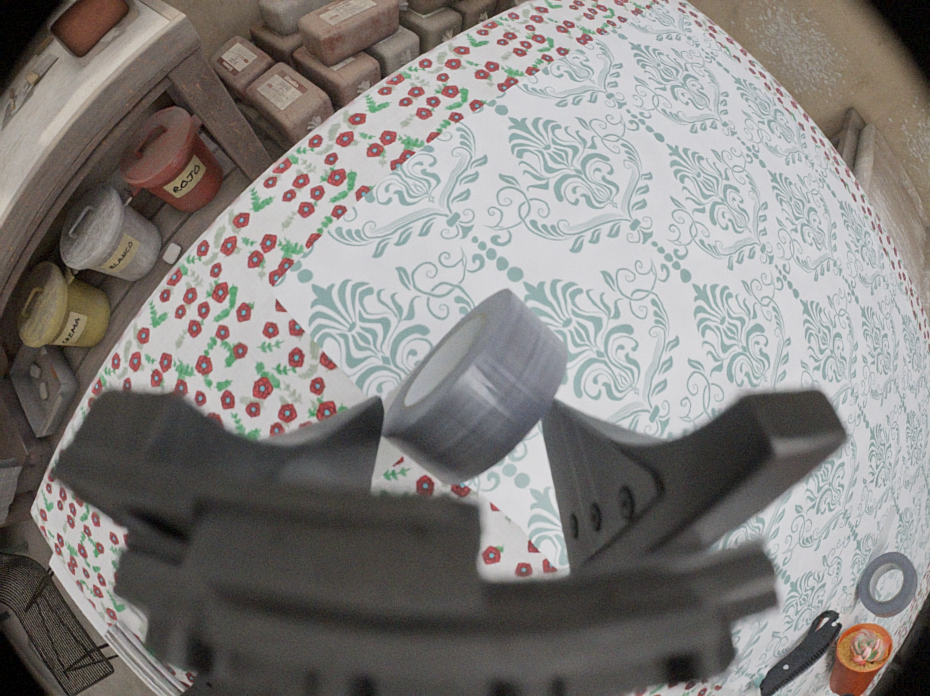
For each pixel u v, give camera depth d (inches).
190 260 9.66
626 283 10.61
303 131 38.80
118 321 37.27
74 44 13.40
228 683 7.19
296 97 36.34
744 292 10.89
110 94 16.16
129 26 15.86
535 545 9.71
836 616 9.34
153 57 16.97
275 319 9.74
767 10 23.32
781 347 10.87
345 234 10.08
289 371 9.65
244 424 9.41
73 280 30.55
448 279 10.19
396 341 9.93
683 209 11.04
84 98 15.05
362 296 9.96
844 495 10.68
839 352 11.28
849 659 8.75
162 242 38.74
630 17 12.10
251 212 9.95
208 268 9.70
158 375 9.27
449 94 10.82
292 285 9.83
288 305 9.77
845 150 21.99
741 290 10.88
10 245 15.40
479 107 10.85
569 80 11.14
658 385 10.41
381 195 10.27
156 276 38.30
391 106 10.62
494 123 10.78
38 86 14.66
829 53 21.34
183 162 31.05
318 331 9.78
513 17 11.47
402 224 10.23
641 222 10.79
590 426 4.00
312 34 32.34
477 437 5.10
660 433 10.29
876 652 7.76
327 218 10.12
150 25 15.98
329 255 9.99
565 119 10.92
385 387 9.79
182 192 34.46
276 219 10.00
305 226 10.05
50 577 21.96
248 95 36.78
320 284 9.90
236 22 38.05
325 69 36.97
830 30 18.96
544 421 5.89
